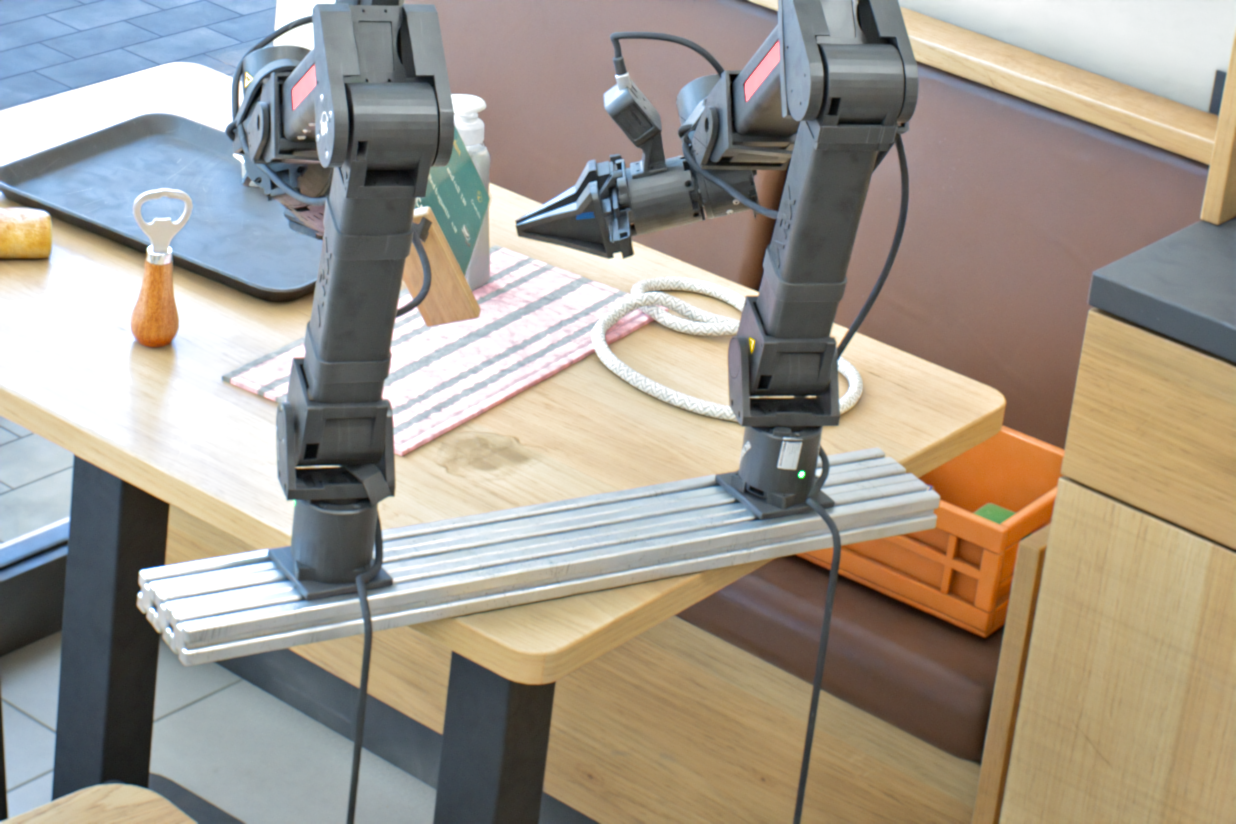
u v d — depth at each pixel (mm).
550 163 3672
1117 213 3226
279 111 2423
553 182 3671
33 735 3530
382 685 3479
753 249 3510
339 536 2337
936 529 3040
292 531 2362
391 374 2765
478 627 2386
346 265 2254
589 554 2446
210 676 3684
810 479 2549
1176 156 3185
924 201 3366
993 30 3354
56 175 3099
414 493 2574
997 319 3321
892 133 2408
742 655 3142
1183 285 2629
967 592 3033
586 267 3037
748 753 3160
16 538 3935
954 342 3355
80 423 2626
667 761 3231
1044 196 3277
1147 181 3203
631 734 3256
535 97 3679
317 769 3527
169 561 3668
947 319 3358
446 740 2863
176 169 3146
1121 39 3257
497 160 3720
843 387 2848
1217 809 2656
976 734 2948
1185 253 2695
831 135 2398
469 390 2752
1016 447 3184
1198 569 2625
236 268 2939
